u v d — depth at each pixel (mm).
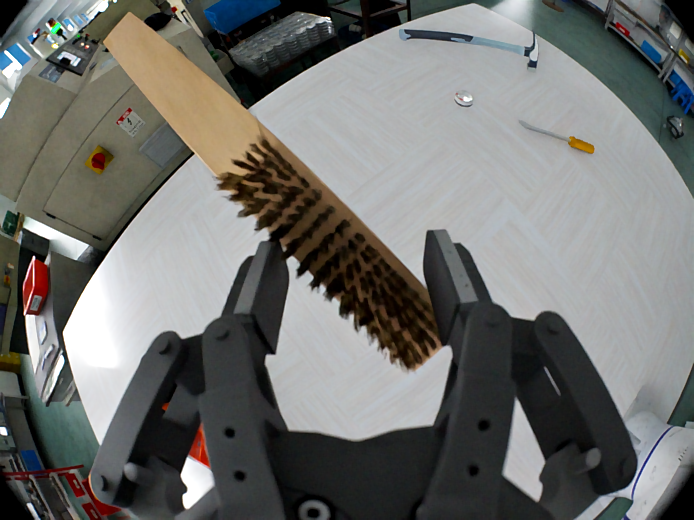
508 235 398
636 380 264
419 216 432
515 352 59
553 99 453
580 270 356
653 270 307
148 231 535
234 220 491
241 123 97
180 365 62
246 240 475
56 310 597
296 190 86
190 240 500
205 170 545
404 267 105
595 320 327
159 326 463
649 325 284
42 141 398
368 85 532
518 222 400
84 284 838
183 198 536
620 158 383
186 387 67
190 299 465
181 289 475
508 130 448
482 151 445
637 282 316
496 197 418
